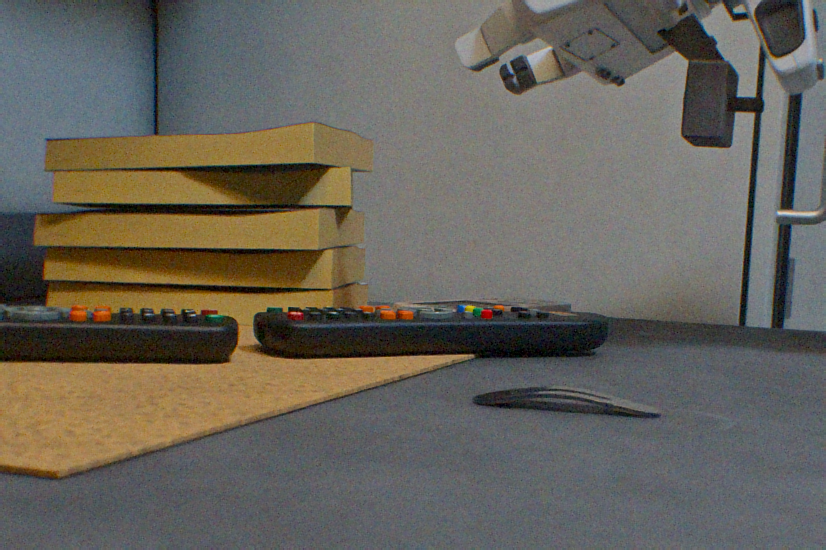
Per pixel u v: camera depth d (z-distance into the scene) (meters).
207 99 1.080
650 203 0.995
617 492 0.387
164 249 0.796
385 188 1.049
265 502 0.357
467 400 0.549
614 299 1.012
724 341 0.832
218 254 0.781
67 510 0.340
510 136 1.017
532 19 0.647
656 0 0.663
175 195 0.781
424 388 0.577
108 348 0.590
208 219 0.769
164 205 0.809
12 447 0.403
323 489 0.375
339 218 0.803
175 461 0.405
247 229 0.765
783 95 0.964
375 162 1.049
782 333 0.902
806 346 0.823
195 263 0.781
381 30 1.033
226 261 0.780
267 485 0.377
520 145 1.015
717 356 0.748
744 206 0.977
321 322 0.637
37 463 0.382
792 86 0.693
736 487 0.402
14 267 0.900
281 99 1.063
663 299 1.002
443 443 0.452
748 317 0.990
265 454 0.421
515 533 0.335
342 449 0.434
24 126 0.925
